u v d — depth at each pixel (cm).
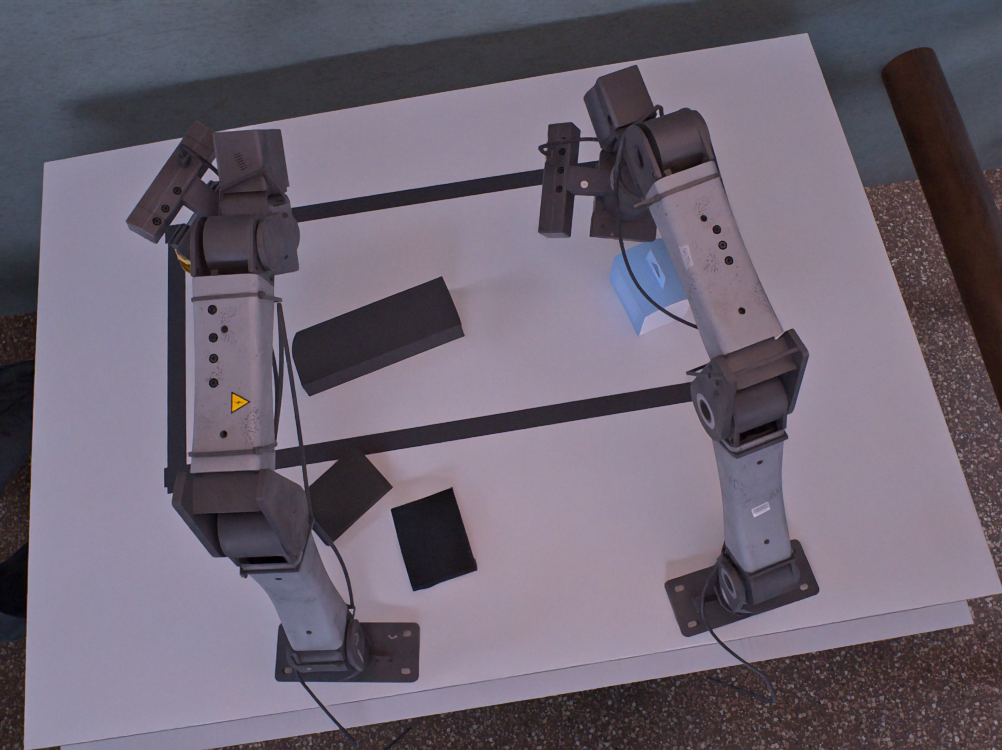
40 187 159.6
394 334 106.9
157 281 117.4
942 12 145.3
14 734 178.1
